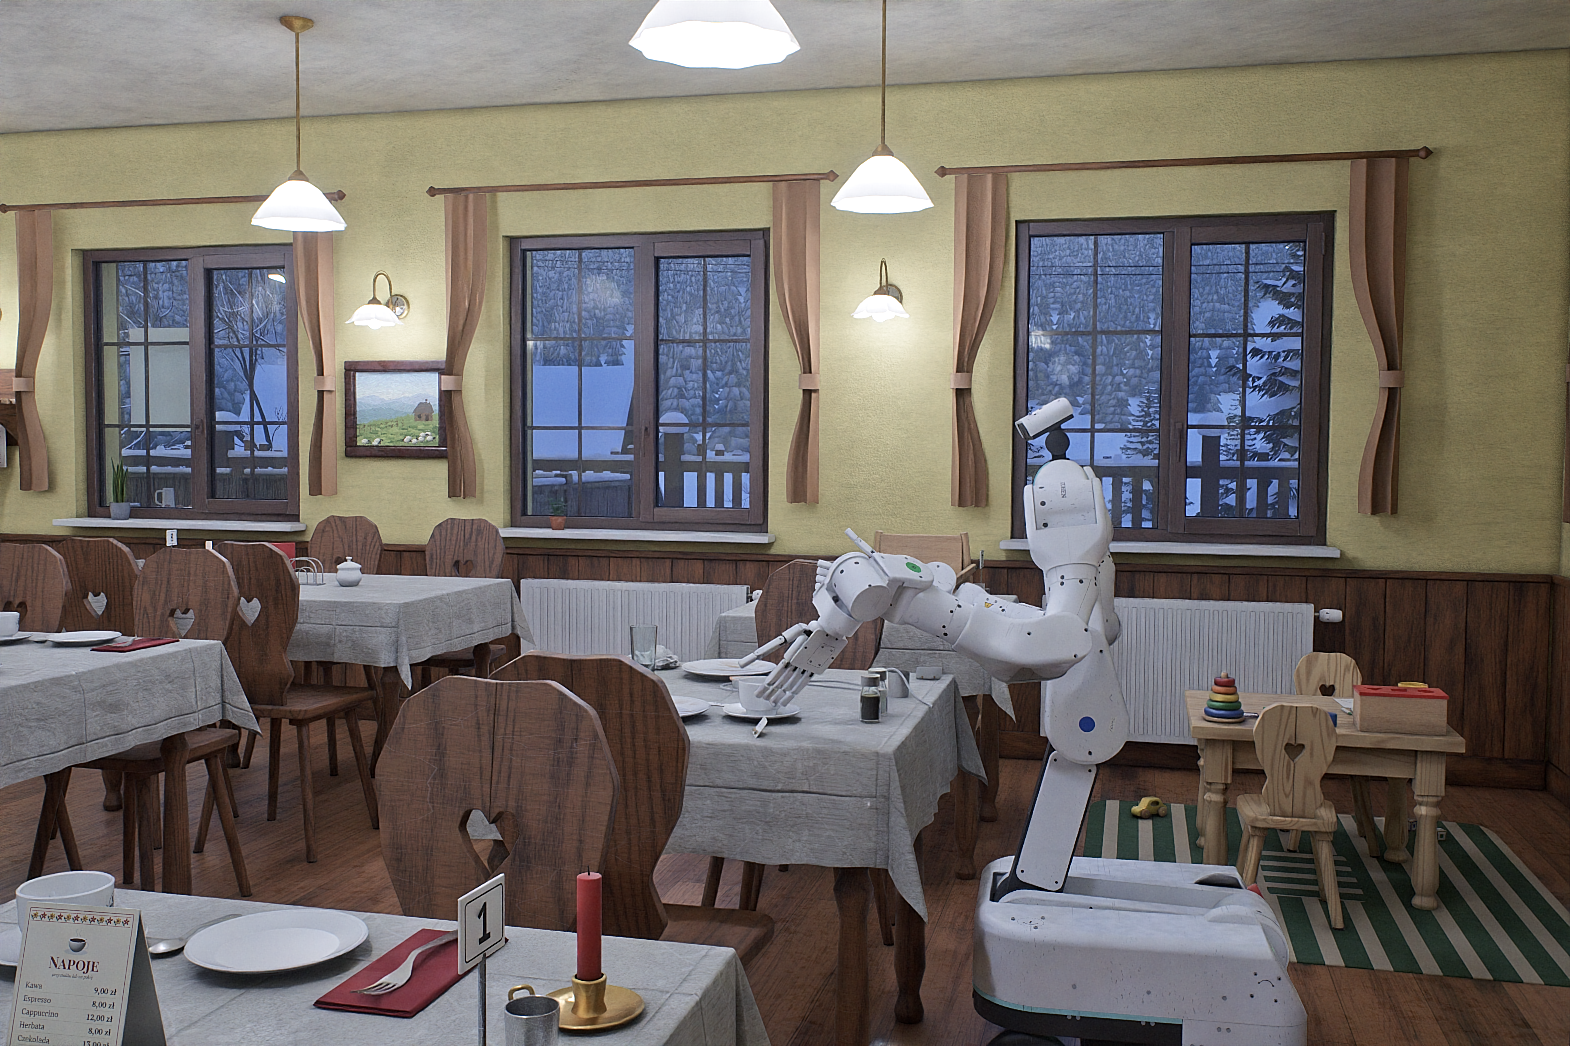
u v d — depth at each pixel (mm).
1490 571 5233
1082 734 2664
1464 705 5261
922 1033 3020
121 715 3176
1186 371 5508
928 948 3530
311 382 6368
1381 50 5125
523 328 6220
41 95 5943
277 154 6353
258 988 1304
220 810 3846
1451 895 3962
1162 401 5556
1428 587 5270
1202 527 5522
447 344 6068
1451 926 3705
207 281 6563
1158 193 5450
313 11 4752
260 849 4341
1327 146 5296
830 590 2404
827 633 2382
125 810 3935
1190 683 5385
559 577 6106
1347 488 5338
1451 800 5052
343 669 6380
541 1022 1123
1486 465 5218
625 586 5916
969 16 4754
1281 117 5330
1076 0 4575
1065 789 2728
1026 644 2348
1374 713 3839
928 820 2596
